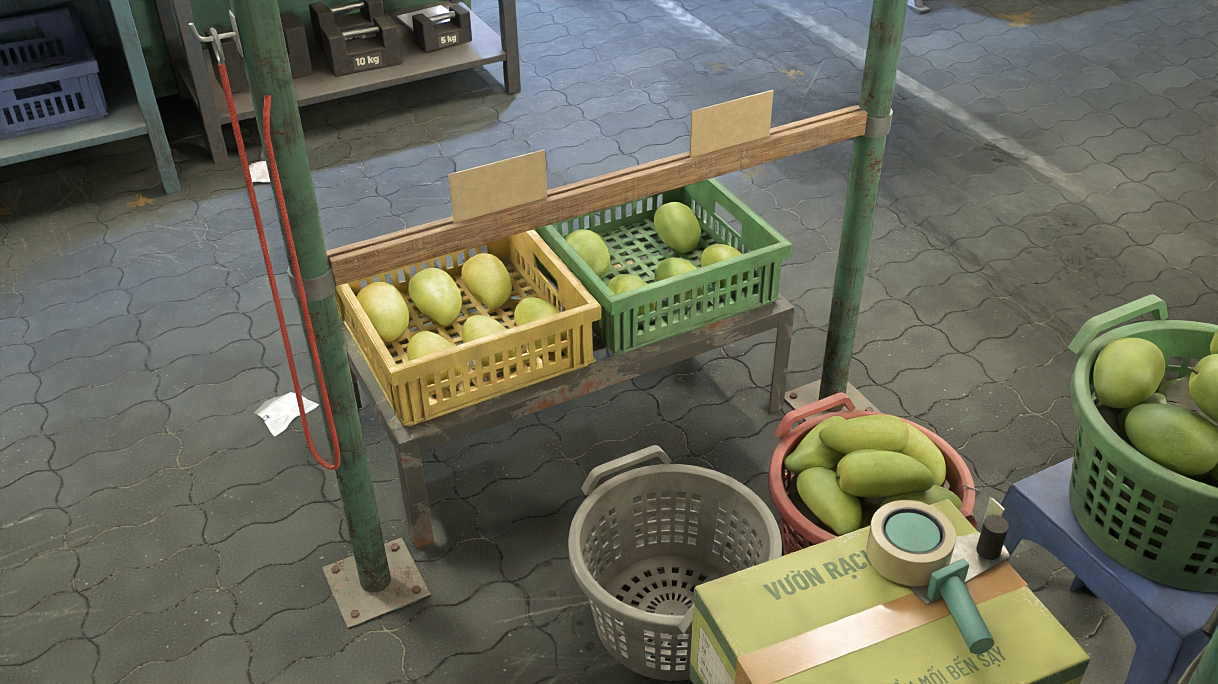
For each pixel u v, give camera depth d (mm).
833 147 3217
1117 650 1888
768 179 3082
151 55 3407
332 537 2093
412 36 3513
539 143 3246
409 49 3439
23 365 2487
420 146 3238
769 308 2196
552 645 1904
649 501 1975
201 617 1954
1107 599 1457
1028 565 2030
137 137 3291
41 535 2102
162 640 1917
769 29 3853
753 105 1810
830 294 2670
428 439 1935
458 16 3419
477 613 1956
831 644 1419
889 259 2781
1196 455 1298
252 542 2085
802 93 3480
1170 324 1515
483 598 1981
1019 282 2703
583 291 2006
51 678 1860
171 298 2676
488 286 2135
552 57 3692
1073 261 2769
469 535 2095
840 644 1419
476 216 1675
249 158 3191
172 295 2685
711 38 3799
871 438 1896
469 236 1672
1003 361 2474
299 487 2193
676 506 2148
